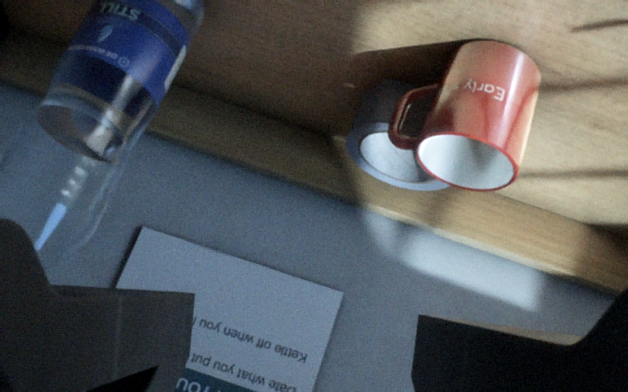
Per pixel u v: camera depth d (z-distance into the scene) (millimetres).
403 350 801
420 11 659
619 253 839
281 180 866
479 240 835
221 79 850
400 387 785
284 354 785
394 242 849
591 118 701
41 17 865
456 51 672
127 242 829
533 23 627
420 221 840
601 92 668
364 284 827
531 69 655
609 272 829
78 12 832
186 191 858
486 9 631
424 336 125
